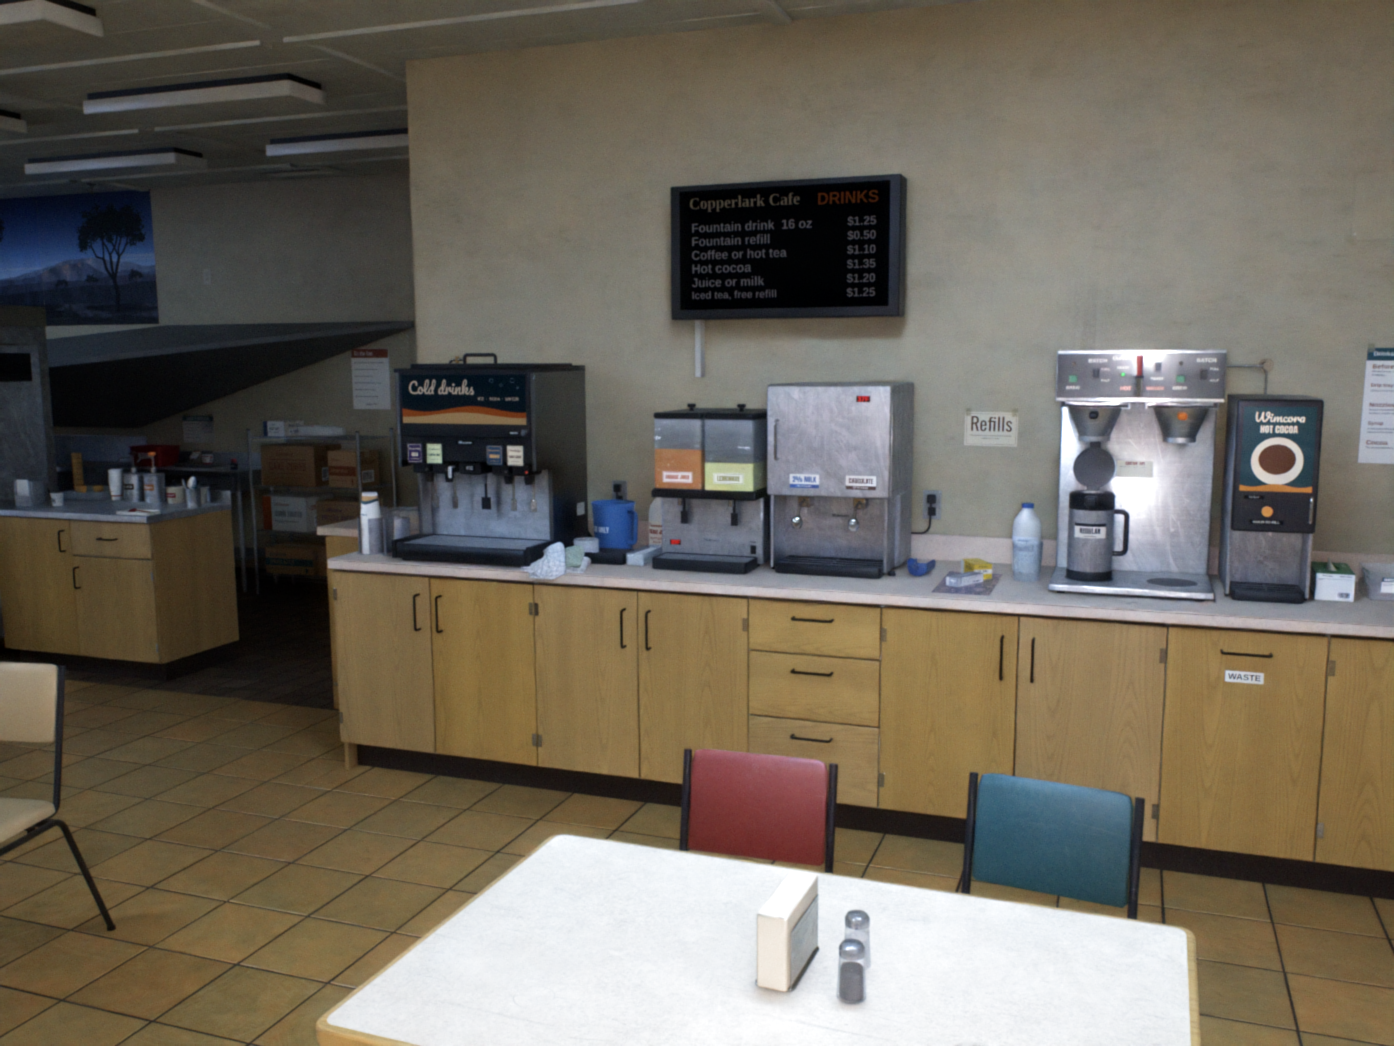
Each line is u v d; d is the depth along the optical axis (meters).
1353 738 3.644
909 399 4.541
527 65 5.055
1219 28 4.159
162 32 4.780
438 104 5.222
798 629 4.204
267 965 3.373
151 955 3.433
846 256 4.515
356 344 8.601
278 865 4.041
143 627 6.280
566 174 5.062
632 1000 1.773
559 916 2.041
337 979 3.295
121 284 9.329
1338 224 4.116
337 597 4.859
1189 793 3.829
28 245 9.596
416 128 5.274
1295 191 4.147
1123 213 4.344
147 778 4.889
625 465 5.150
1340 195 4.103
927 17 4.483
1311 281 4.168
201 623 6.550
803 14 4.573
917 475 4.727
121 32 4.779
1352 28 4.025
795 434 4.340
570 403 4.819
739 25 4.717
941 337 4.623
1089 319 4.432
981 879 2.518
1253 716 3.733
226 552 6.707
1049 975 1.839
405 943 3.496
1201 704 3.780
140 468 8.936
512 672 4.625
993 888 3.839
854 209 4.481
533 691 4.605
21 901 3.785
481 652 4.661
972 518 4.676
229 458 9.166
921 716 4.095
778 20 4.577
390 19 4.610
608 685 4.490
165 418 9.361
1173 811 3.853
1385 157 4.043
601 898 2.109
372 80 5.619
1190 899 3.755
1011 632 3.953
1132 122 4.293
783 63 4.688
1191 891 3.811
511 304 5.231
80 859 3.460
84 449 9.666
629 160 4.958
